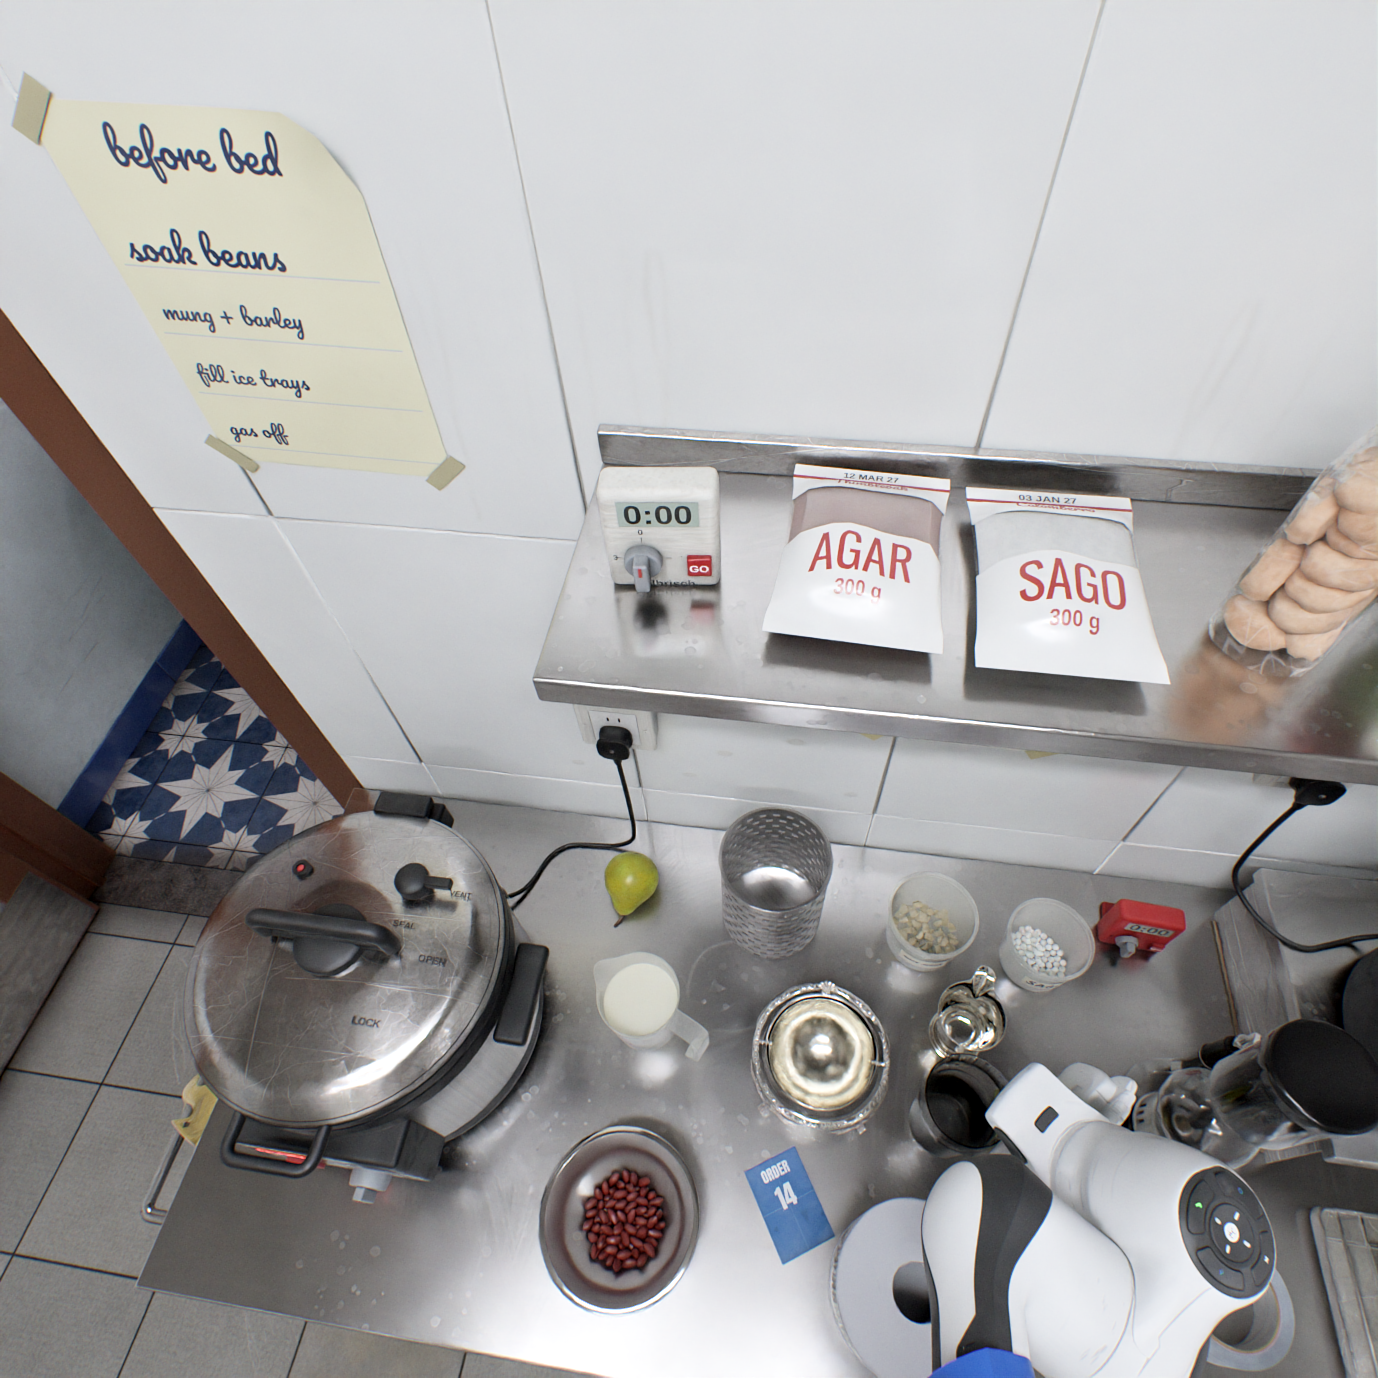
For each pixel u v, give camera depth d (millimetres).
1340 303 486
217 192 528
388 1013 758
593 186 494
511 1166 930
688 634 544
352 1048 743
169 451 723
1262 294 489
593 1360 828
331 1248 891
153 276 584
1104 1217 582
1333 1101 642
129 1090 1754
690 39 428
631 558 533
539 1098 969
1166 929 982
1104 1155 603
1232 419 555
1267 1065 664
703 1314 847
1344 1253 854
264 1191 924
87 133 510
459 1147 943
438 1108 824
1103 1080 746
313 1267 881
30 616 1922
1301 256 469
